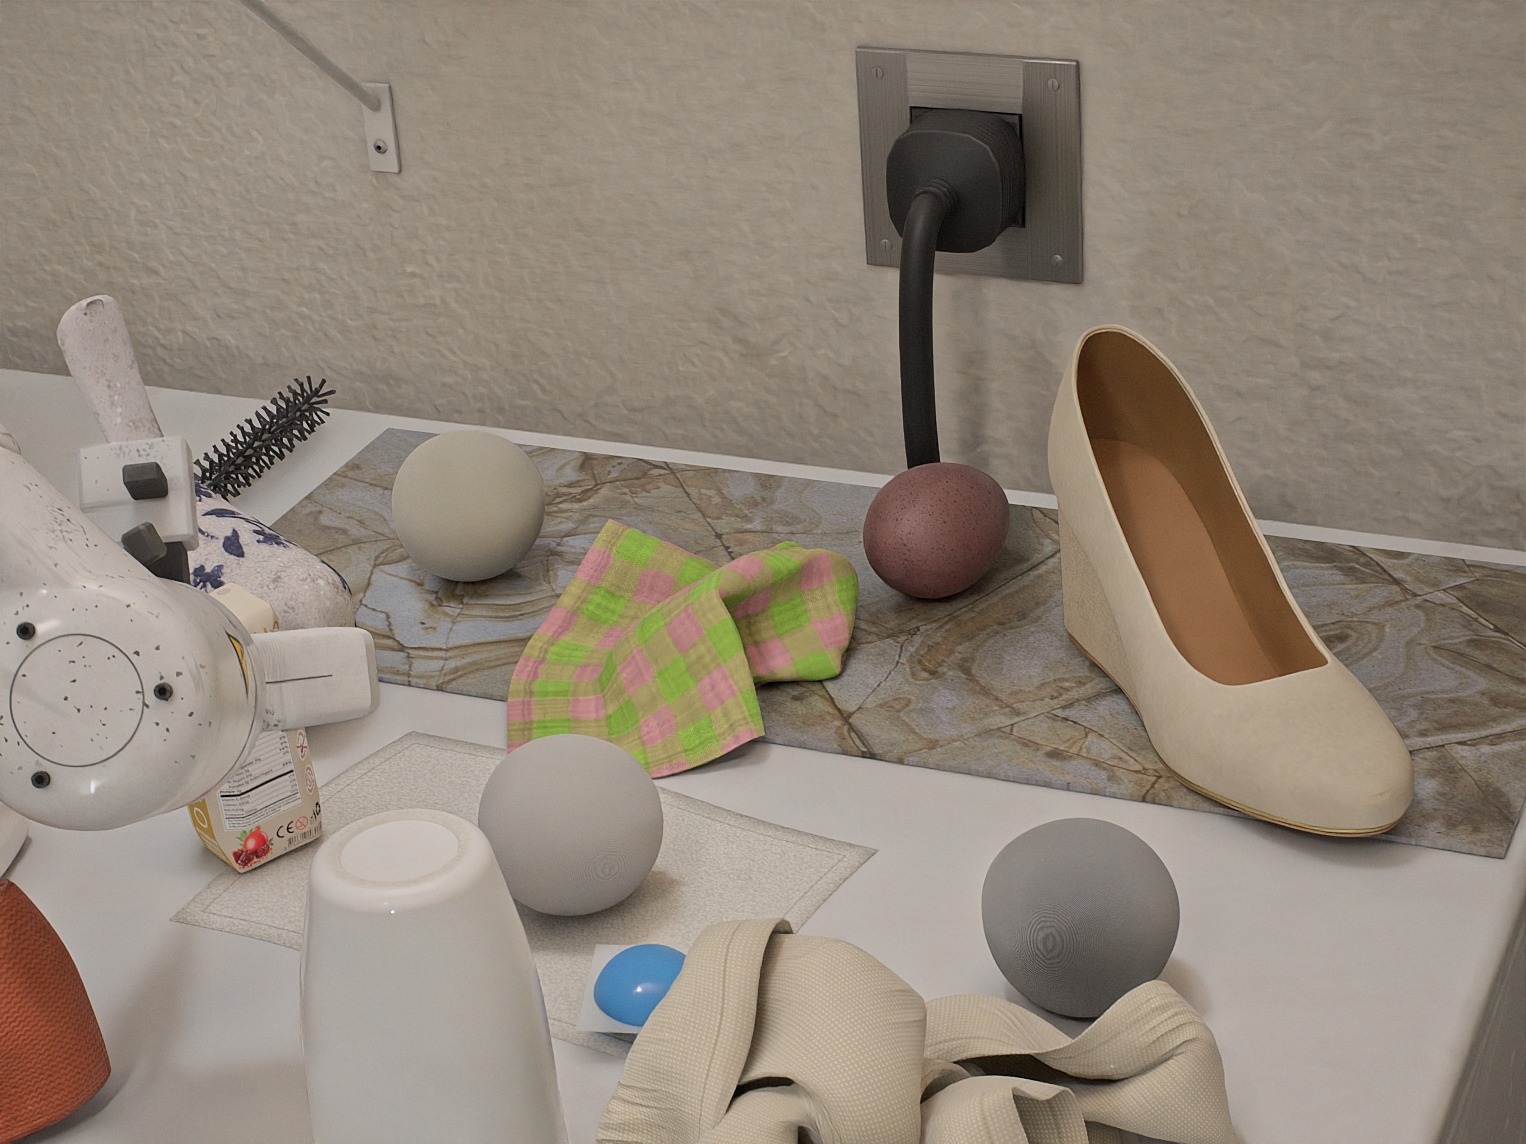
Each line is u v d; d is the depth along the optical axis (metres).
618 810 1.127
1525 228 1.429
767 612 1.312
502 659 1.342
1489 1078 1.113
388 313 1.714
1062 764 1.231
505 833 1.128
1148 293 1.521
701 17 1.551
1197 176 1.482
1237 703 1.181
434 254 1.683
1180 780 1.211
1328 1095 1.033
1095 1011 1.062
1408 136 1.431
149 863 1.217
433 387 1.725
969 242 1.499
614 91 1.591
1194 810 1.199
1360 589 1.346
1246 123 1.460
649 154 1.600
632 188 1.613
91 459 0.999
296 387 1.764
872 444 1.625
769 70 1.549
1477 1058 1.082
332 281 1.719
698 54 1.561
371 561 1.438
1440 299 1.461
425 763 1.271
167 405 1.628
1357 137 1.441
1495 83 1.403
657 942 1.141
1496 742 1.223
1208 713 1.188
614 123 1.600
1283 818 1.166
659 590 1.350
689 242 1.614
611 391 1.677
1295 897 1.140
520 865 1.127
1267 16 1.432
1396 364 1.485
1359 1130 1.015
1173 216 1.497
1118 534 1.231
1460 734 1.231
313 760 1.281
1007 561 1.393
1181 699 1.201
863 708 1.282
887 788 1.230
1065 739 1.248
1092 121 1.491
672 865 1.188
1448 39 1.403
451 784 1.255
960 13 1.493
